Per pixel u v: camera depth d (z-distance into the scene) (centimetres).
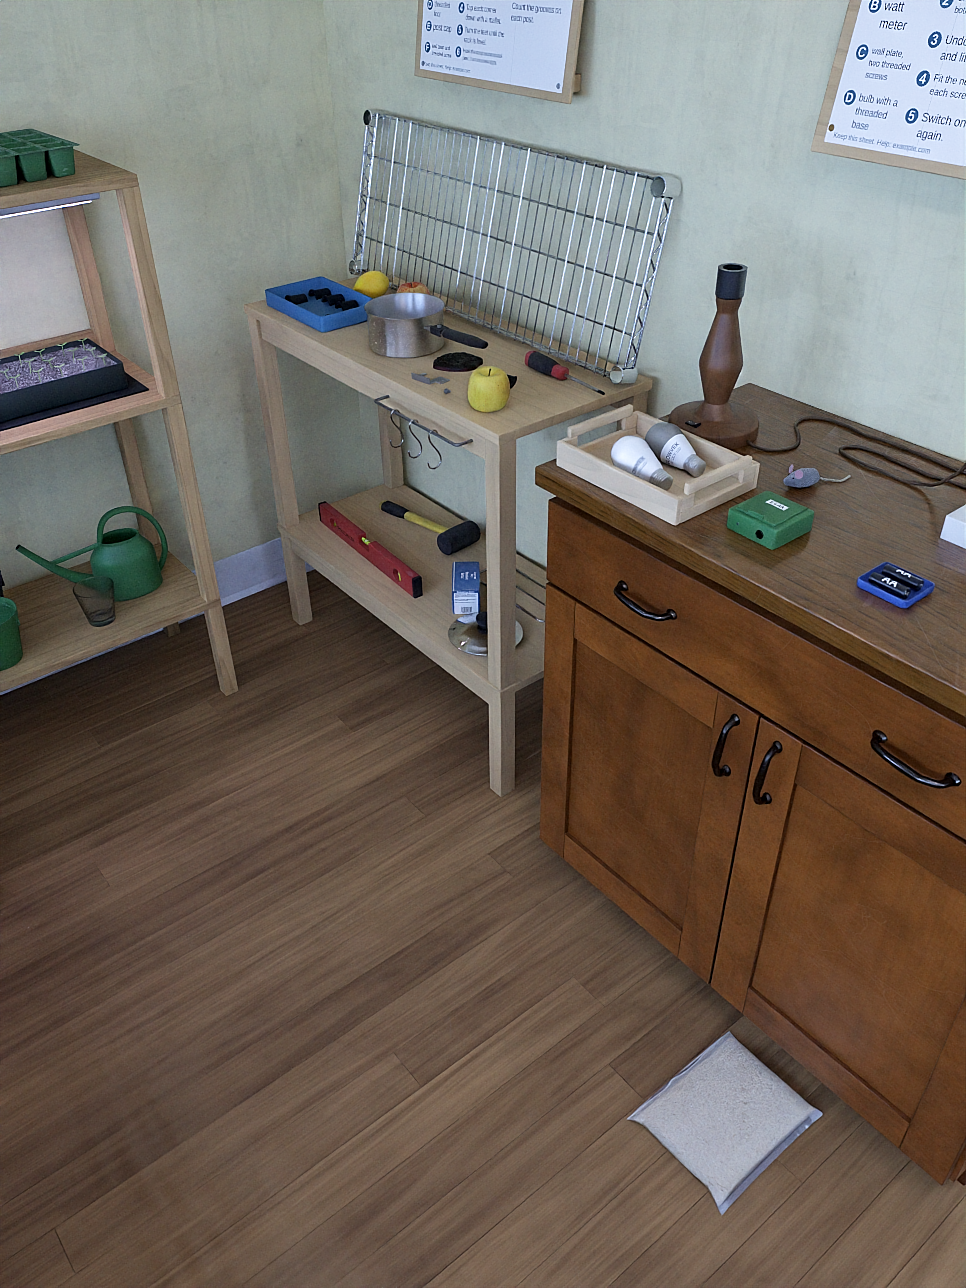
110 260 230.8
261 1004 187.1
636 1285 148.8
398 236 245.7
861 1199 157.9
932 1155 147.2
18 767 238.6
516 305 221.8
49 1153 165.7
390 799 228.3
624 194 186.8
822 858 142.7
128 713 253.5
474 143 212.7
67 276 226.6
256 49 229.7
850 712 127.5
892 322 155.6
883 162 139.7
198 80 225.1
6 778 235.8
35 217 217.3
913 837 127.2
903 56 134.7
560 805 191.7
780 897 153.0
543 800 196.0
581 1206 157.7
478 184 208.9
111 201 225.3
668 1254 152.0
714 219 173.6
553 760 187.5
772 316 171.9
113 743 244.8
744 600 136.0
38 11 201.0
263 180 244.3
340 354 208.3
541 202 196.7
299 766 237.3
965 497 146.1
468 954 195.0
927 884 129.4
